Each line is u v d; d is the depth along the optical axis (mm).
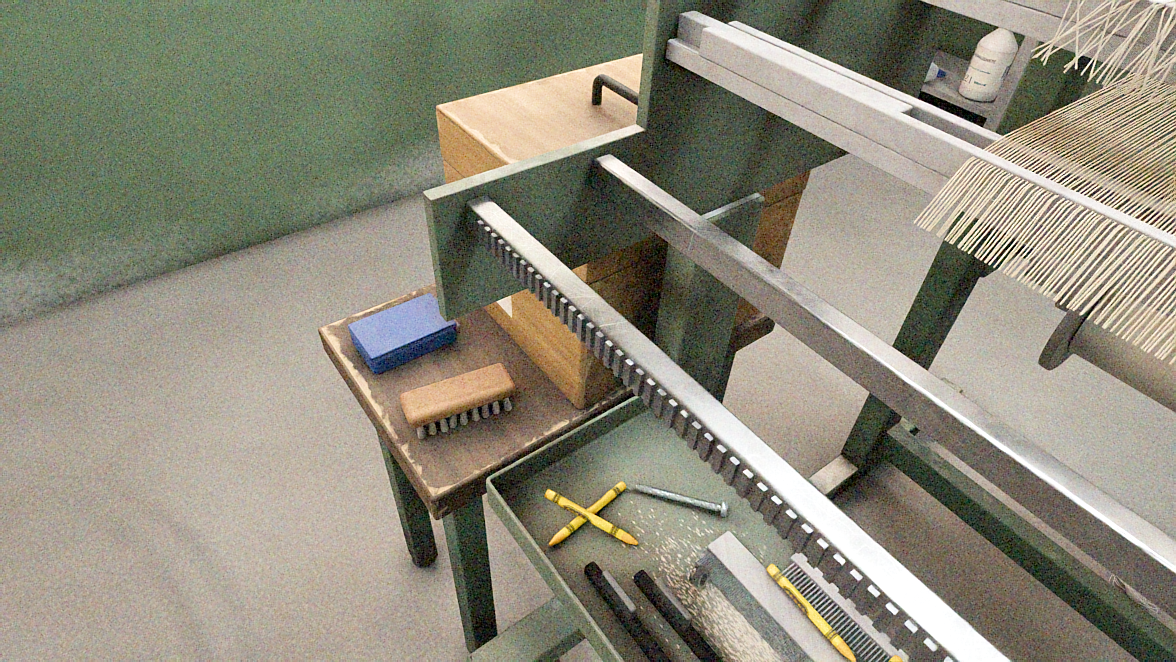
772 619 555
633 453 672
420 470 710
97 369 1517
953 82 2420
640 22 2240
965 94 2318
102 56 1427
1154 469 1452
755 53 400
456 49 1901
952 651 236
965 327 1760
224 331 1623
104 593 1154
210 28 1516
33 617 1119
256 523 1262
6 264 1538
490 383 749
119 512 1265
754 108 553
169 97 1544
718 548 594
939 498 1241
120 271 1696
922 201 2205
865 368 348
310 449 1388
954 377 1625
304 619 1138
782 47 409
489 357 834
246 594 1164
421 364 820
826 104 374
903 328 1138
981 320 1784
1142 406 1585
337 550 1230
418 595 1177
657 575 580
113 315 1645
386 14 1730
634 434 689
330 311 1691
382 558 1223
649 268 698
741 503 636
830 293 1836
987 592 1230
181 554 1211
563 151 463
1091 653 1158
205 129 1628
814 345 371
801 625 548
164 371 1522
